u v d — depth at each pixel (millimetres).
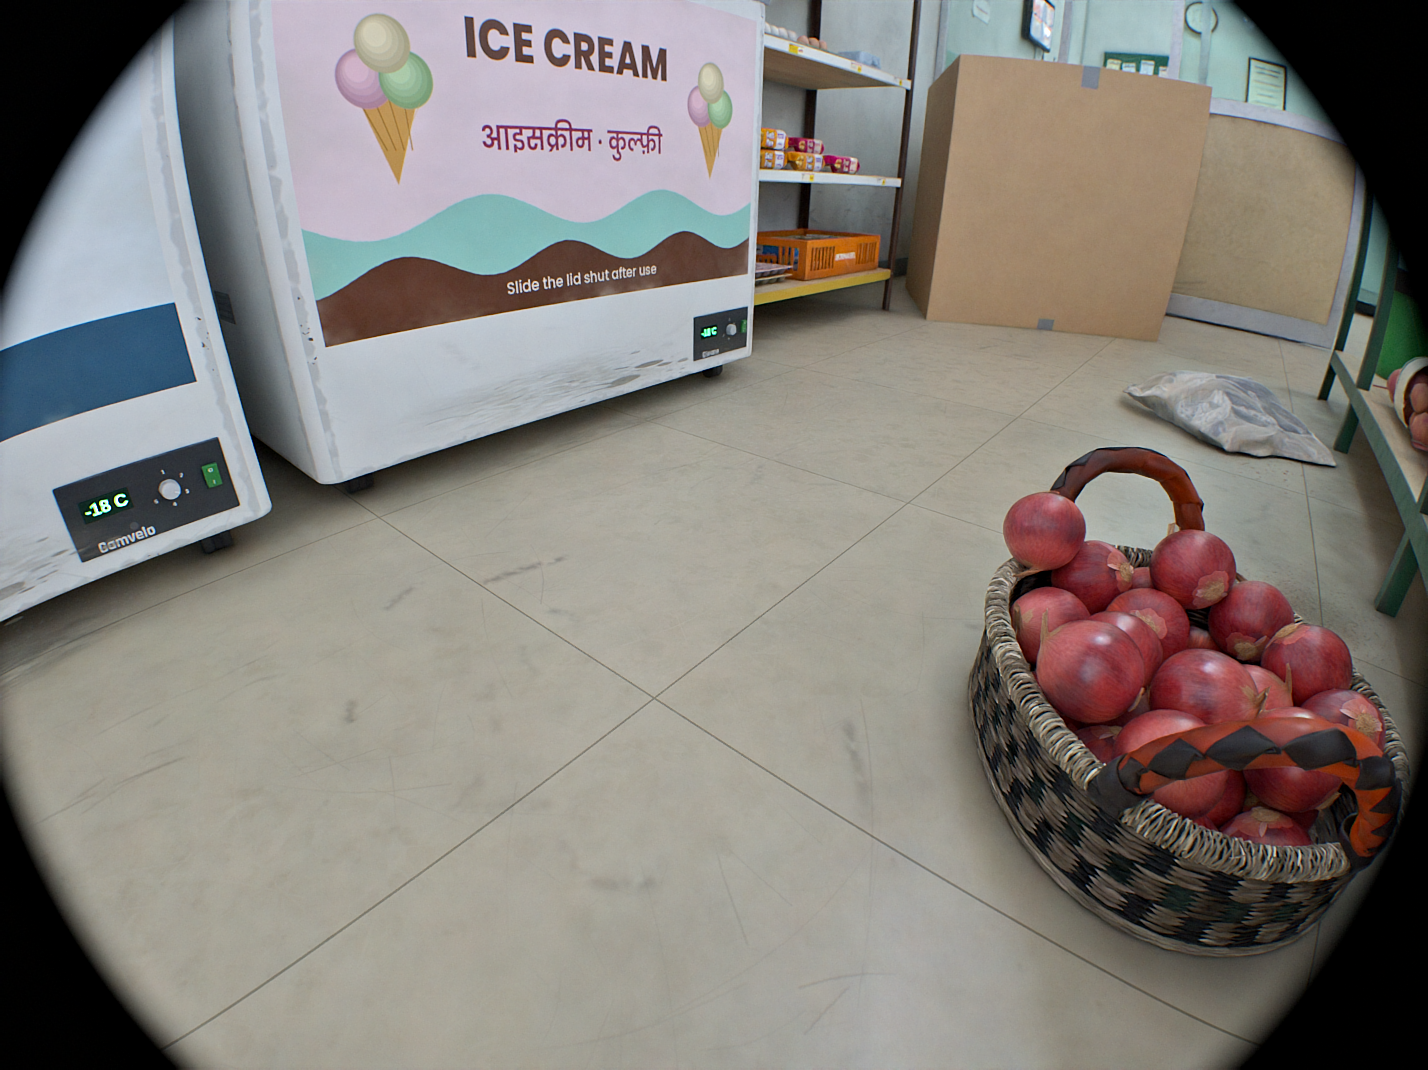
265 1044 356
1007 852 503
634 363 1362
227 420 789
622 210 1203
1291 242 2463
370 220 867
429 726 616
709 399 1532
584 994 407
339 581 831
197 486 781
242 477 826
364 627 748
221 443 791
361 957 418
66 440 647
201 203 915
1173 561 579
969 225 2276
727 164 1373
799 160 1937
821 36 2423
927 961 428
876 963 428
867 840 516
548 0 938
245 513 843
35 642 688
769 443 1286
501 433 1313
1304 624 516
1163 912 410
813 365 1822
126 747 564
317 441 924
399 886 469
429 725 617
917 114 3193
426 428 1048
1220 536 978
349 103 787
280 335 850
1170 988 396
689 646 729
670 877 486
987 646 603
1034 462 1225
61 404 631
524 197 1040
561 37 981
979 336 2233
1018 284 2339
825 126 2640
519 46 934
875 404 1518
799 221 2701
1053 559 613
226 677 661
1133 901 421
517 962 424
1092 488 1126
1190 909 395
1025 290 2344
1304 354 2388
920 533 970
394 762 575
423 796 544
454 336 1032
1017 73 2008
